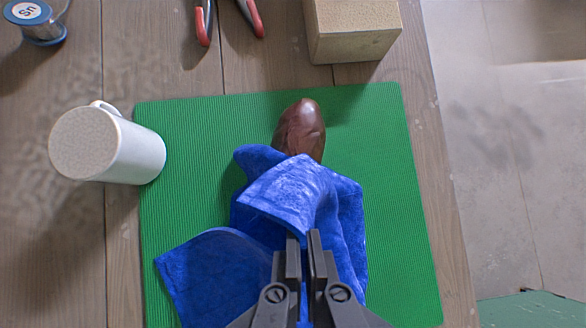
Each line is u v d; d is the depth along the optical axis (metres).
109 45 0.330
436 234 0.338
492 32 1.398
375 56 0.349
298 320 0.112
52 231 0.295
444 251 0.336
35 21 0.288
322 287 0.104
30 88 0.314
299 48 0.355
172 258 0.295
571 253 1.269
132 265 0.298
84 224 0.299
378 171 0.337
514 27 1.416
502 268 1.225
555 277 1.245
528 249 1.251
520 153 1.316
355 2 0.300
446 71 1.339
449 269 0.333
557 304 1.008
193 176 0.313
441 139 0.357
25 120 0.308
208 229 0.277
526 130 1.337
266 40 0.352
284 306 0.090
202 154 0.318
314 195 0.176
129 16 0.338
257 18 0.330
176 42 0.339
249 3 0.331
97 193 0.305
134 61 0.330
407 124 0.355
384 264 0.321
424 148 0.353
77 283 0.291
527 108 1.355
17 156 0.302
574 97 1.392
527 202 1.283
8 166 0.300
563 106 1.378
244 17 0.340
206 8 0.326
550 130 1.351
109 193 0.306
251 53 0.347
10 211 0.294
